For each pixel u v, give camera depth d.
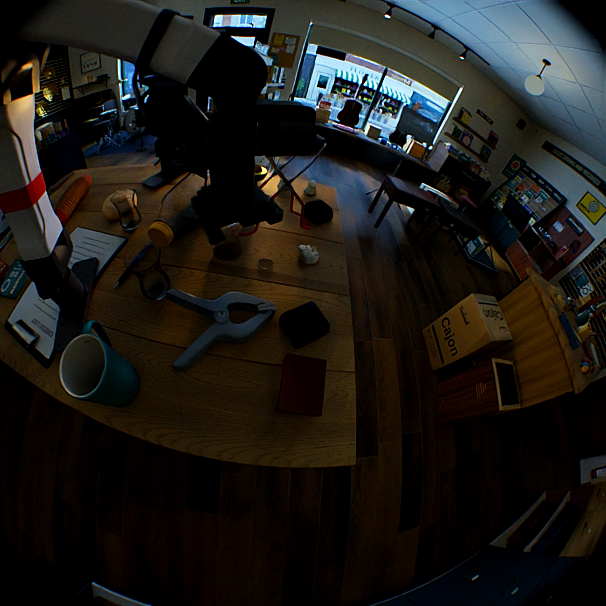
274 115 0.168
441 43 1.419
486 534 0.536
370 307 1.457
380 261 1.763
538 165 2.090
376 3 1.011
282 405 0.257
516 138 2.352
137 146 2.305
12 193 0.074
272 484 0.751
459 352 1.074
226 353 0.303
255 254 0.421
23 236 0.112
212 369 0.284
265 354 0.316
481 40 0.777
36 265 0.144
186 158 0.284
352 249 1.759
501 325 0.953
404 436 0.992
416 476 0.851
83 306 0.255
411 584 0.382
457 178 3.670
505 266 2.780
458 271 2.071
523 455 0.932
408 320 1.474
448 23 0.819
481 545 0.480
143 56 0.068
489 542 0.466
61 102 1.470
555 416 1.220
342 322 0.378
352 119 2.827
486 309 0.988
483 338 0.915
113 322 0.274
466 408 0.885
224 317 0.295
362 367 1.196
